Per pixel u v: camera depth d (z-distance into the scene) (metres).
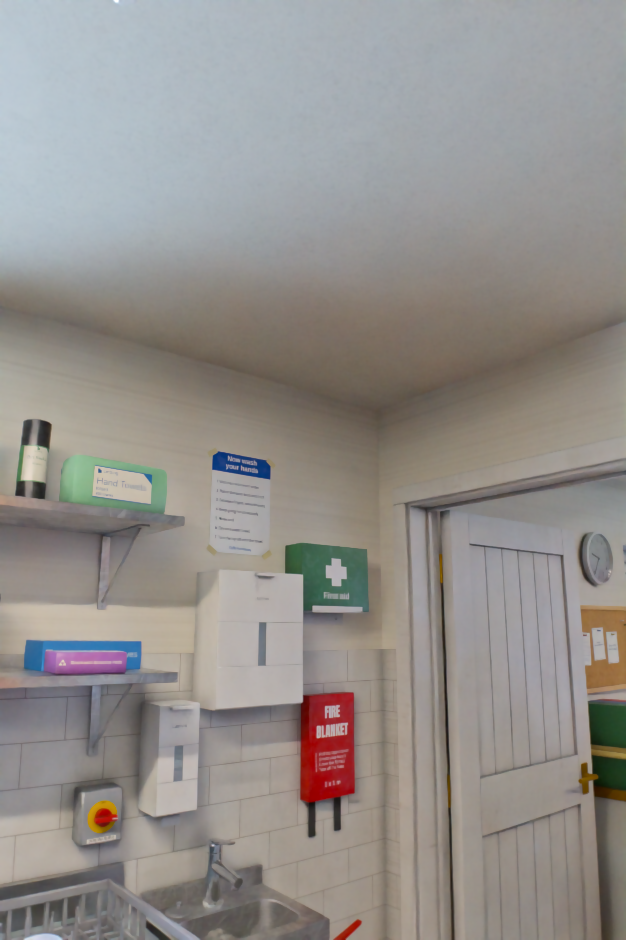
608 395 1.694
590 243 1.343
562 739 2.440
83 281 1.506
